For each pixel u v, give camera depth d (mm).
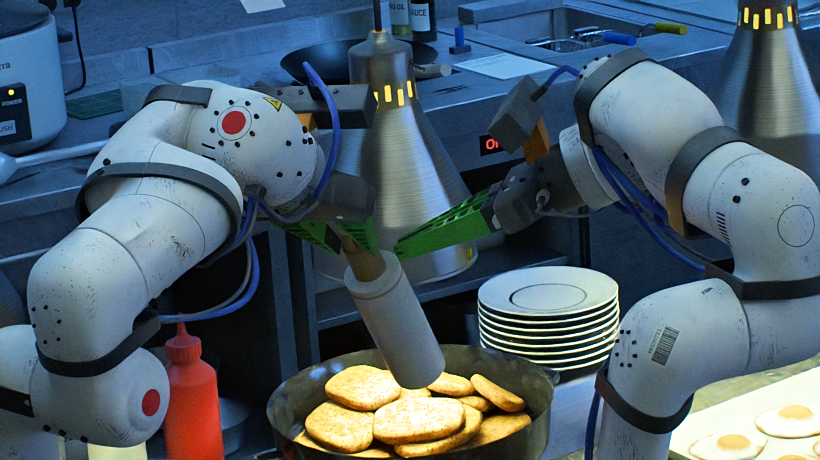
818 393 2529
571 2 5075
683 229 1638
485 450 2106
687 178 1601
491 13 4907
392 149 2049
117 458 2242
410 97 2064
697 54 4467
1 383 1510
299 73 4516
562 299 2450
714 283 1551
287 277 4133
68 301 1422
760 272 1537
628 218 4524
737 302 1536
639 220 1736
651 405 1536
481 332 2479
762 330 1535
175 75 4594
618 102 1654
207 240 1514
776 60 2274
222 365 4648
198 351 2280
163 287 1489
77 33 4490
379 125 2053
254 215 1582
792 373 2612
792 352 1555
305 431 2258
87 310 1424
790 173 1534
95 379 1446
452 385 2234
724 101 2299
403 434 2166
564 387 2405
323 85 1643
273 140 1569
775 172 1533
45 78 3980
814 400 2508
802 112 2270
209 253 1533
